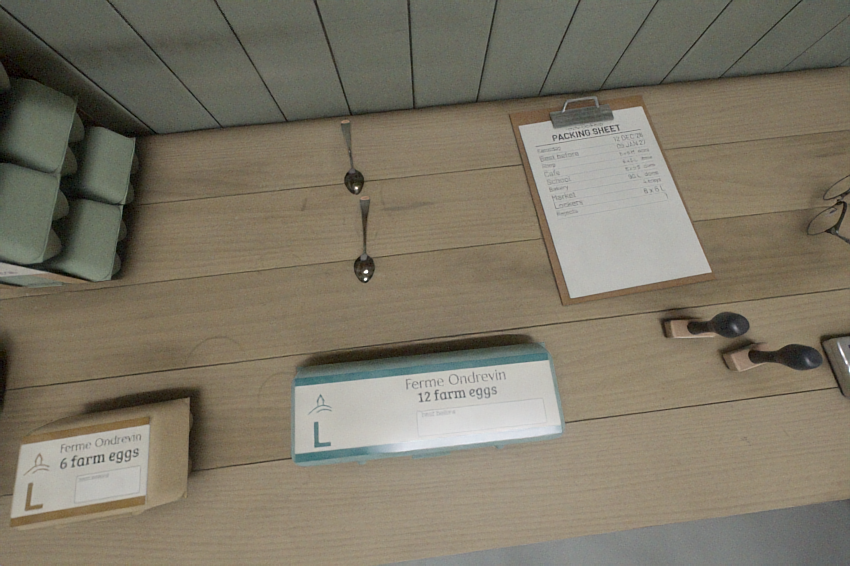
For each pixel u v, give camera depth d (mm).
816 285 418
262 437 373
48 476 300
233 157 466
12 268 315
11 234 296
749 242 433
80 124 372
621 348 398
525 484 361
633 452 369
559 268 421
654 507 356
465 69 437
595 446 371
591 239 429
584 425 376
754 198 449
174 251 430
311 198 449
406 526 351
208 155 467
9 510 355
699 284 419
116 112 439
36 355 397
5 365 394
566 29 401
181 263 426
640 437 373
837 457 368
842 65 515
